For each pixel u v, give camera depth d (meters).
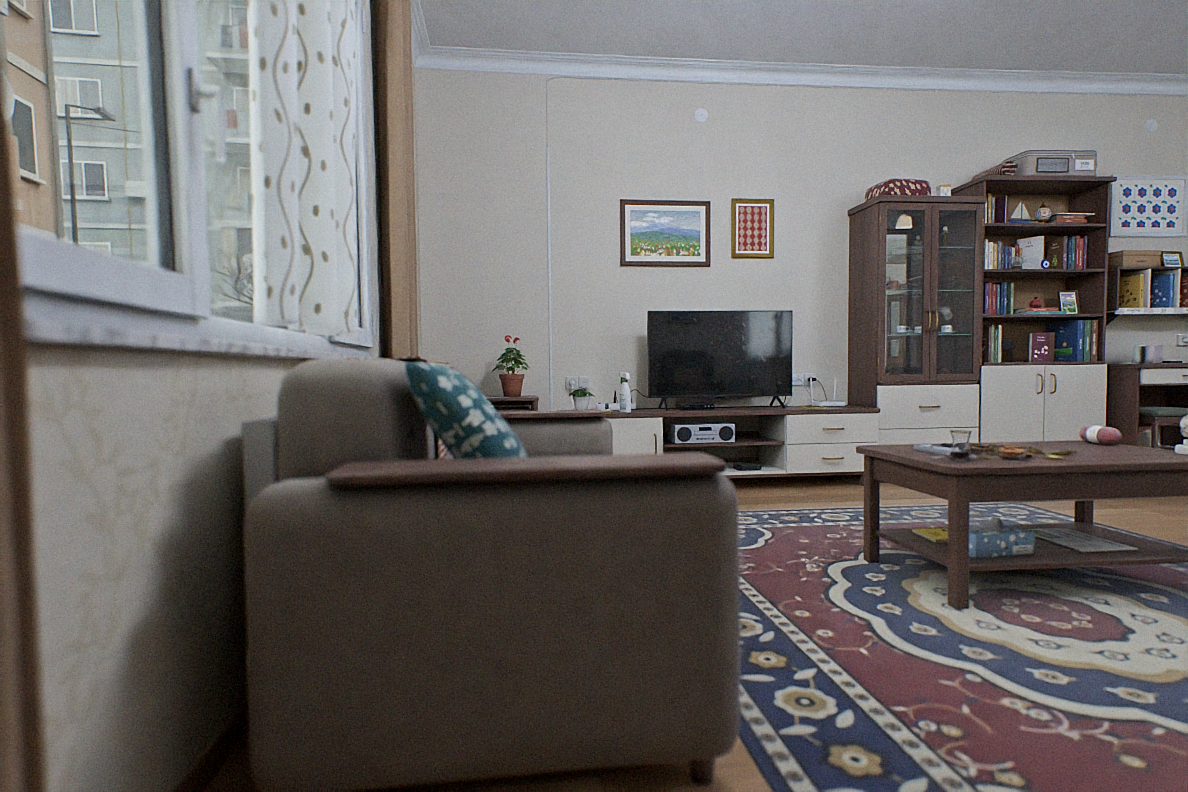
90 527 0.904
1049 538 2.387
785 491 4.037
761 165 4.496
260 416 1.506
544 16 3.766
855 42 4.123
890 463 2.407
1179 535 2.947
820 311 4.592
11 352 0.640
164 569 1.090
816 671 1.635
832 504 3.640
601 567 1.109
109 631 0.944
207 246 1.281
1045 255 4.752
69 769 0.863
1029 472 2.024
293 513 1.048
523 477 1.081
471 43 4.063
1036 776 1.224
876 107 4.578
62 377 0.853
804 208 4.546
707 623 1.136
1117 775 1.230
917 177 4.637
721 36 4.014
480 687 1.092
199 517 1.210
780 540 2.874
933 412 4.298
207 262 1.279
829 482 4.342
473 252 4.284
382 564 1.064
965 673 1.625
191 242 1.219
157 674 1.068
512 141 4.285
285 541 1.043
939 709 1.455
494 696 1.096
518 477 1.080
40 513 0.812
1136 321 4.889
